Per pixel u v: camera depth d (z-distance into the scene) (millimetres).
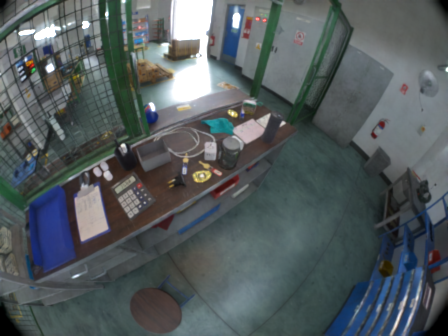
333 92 2138
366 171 2148
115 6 244
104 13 243
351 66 1629
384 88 1317
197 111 937
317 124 2742
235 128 863
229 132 828
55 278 253
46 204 383
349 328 414
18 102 677
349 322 471
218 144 774
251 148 786
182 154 704
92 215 441
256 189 1636
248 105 933
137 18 5577
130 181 551
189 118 869
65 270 272
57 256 275
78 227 392
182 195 576
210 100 1043
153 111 769
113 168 598
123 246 535
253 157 748
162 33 6516
